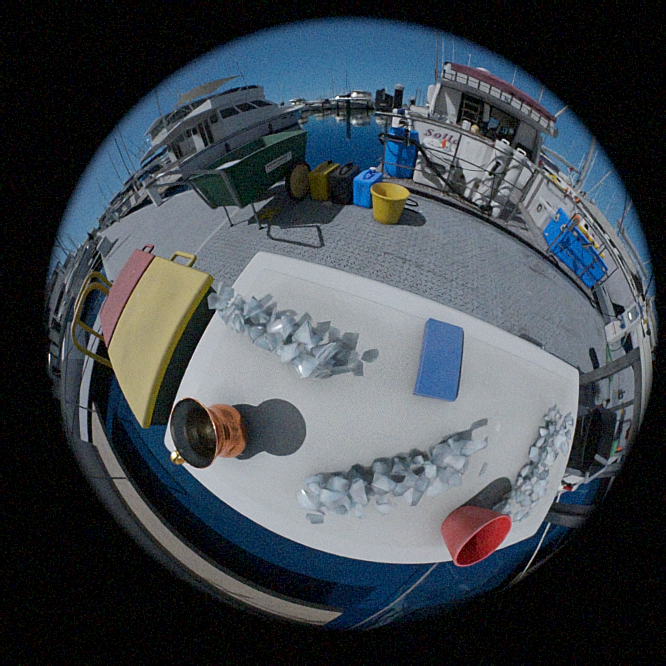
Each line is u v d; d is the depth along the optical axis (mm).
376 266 1147
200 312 349
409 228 1318
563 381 257
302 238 1267
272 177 1095
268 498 200
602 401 555
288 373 292
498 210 1428
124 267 412
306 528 179
